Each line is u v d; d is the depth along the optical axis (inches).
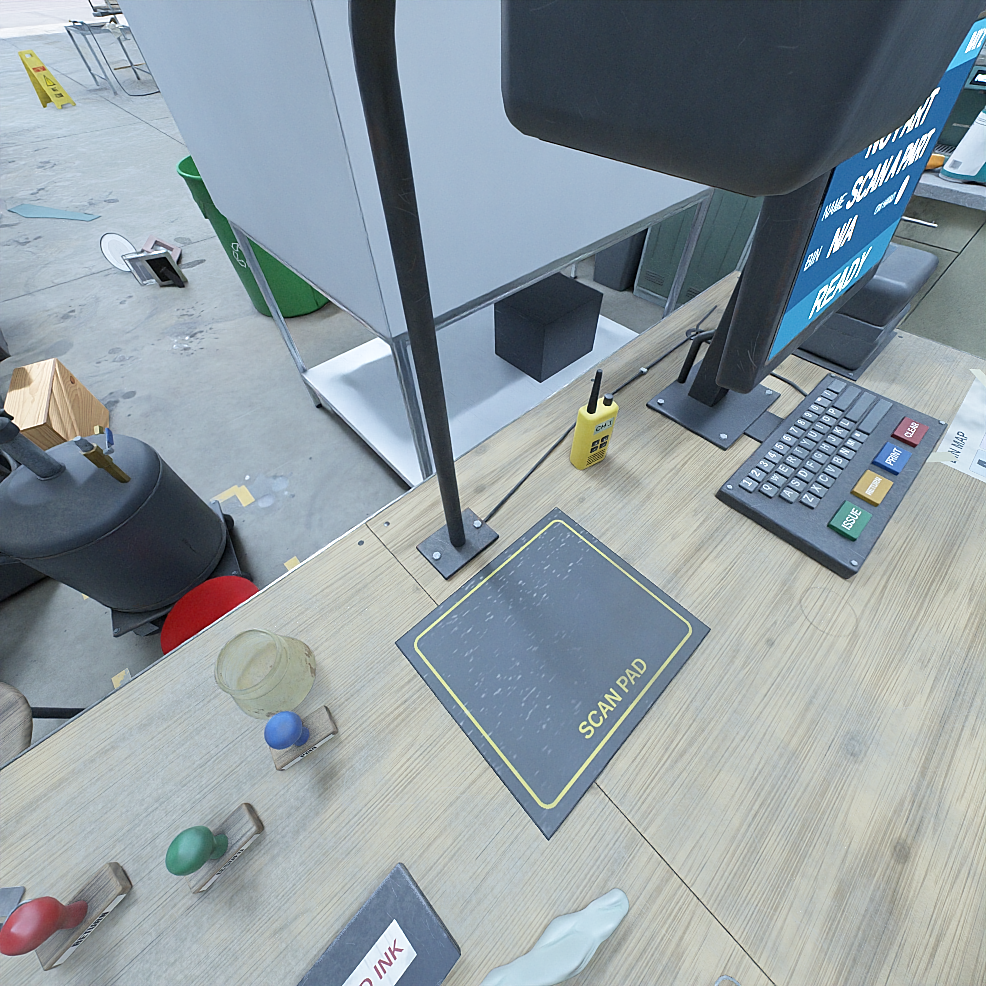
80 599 62.38
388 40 8.14
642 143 4.27
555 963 13.08
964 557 22.92
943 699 18.74
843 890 15.08
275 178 38.15
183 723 18.70
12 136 219.32
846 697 18.86
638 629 20.73
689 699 18.93
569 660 19.91
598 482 26.51
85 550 43.31
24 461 41.43
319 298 108.20
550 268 48.37
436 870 15.60
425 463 54.09
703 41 3.48
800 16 3.03
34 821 16.69
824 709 18.59
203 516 55.58
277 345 100.94
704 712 18.60
